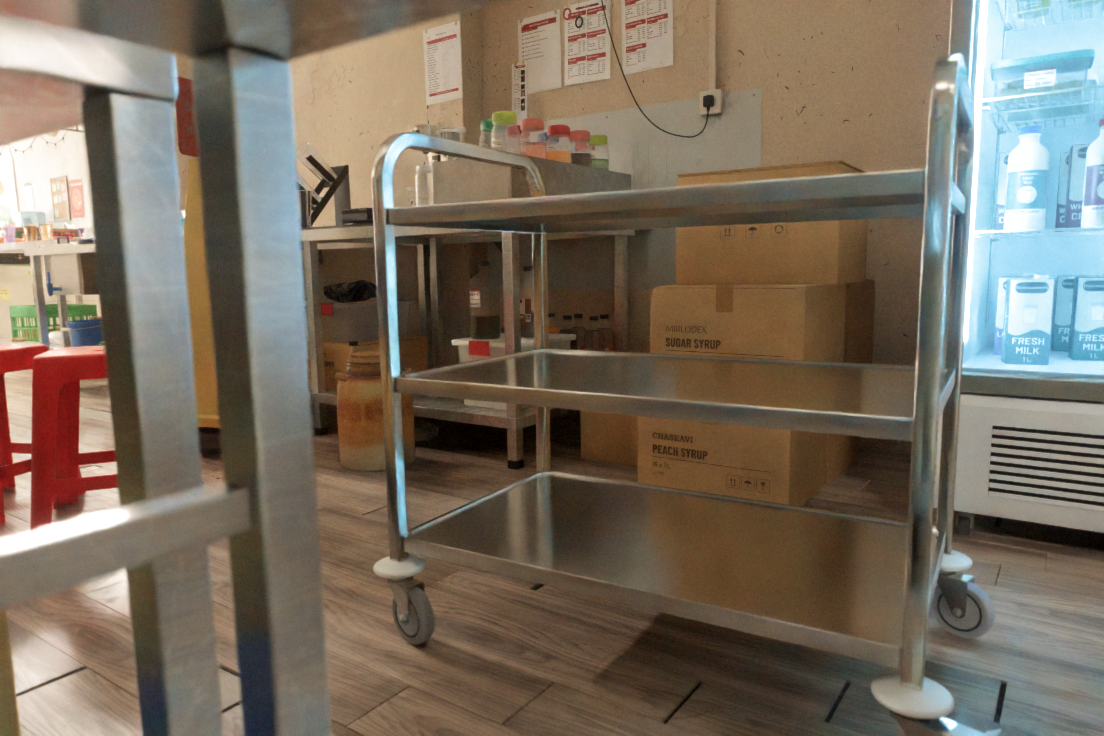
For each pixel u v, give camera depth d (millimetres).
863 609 1016
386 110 3810
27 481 2400
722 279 2067
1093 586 1499
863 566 1159
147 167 479
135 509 386
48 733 1076
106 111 462
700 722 1075
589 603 1462
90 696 1168
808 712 1095
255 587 434
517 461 2436
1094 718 1069
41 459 1853
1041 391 1608
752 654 1260
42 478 1854
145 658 521
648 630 1349
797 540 1273
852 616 996
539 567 1166
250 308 407
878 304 2587
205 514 402
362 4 333
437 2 332
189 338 509
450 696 1151
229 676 1227
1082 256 2057
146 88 473
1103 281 1783
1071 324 1852
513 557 1219
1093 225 1654
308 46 394
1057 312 2001
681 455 2064
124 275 474
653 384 1177
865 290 2314
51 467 1861
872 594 1061
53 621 1424
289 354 429
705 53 2829
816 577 1121
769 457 1928
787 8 2641
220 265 415
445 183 2443
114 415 504
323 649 463
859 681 1174
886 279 2563
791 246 1955
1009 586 1505
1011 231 1685
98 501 2174
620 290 2925
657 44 2931
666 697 1139
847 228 1959
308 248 2901
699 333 2033
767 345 1925
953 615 1296
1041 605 1420
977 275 1909
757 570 1151
